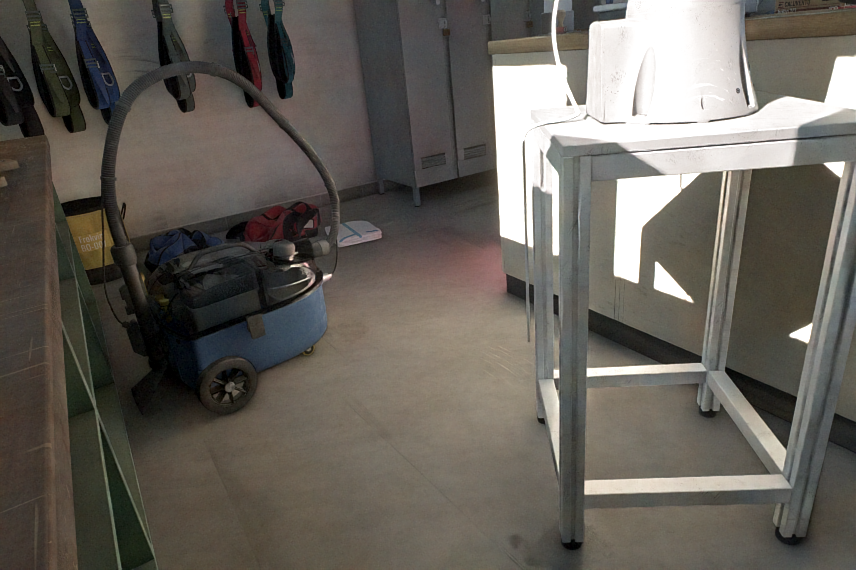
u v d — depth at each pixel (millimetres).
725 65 826
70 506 304
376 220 3221
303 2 3194
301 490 1290
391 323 2018
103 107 2542
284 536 1172
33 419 329
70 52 2683
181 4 2874
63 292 1380
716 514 1122
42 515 256
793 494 992
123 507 959
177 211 3147
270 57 2973
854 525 1069
